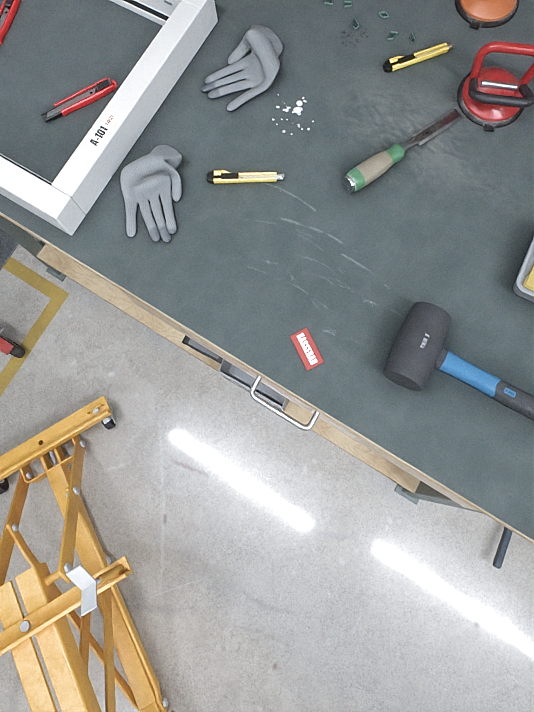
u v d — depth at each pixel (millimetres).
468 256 774
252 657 1420
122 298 1533
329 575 1462
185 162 844
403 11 896
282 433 1572
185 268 796
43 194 776
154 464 1571
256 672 1410
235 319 770
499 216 787
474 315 750
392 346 746
